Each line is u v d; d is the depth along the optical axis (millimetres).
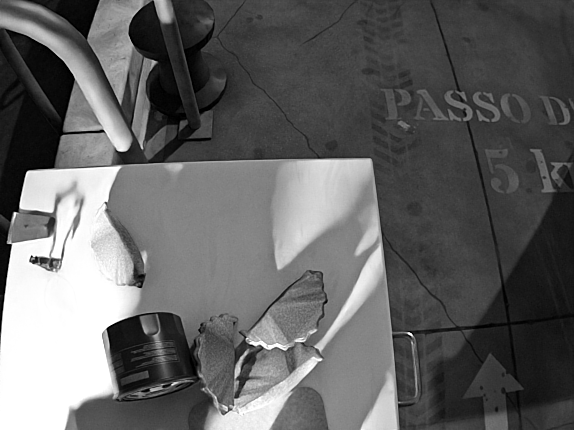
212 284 573
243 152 1295
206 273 579
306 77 1409
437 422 1013
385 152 1305
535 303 1131
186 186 627
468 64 1456
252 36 1477
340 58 1444
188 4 1128
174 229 602
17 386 508
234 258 588
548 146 1334
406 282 1153
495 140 1334
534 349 1081
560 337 1094
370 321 558
